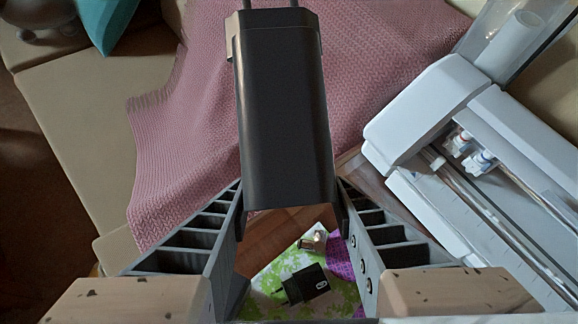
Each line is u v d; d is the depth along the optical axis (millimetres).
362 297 78
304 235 497
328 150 96
